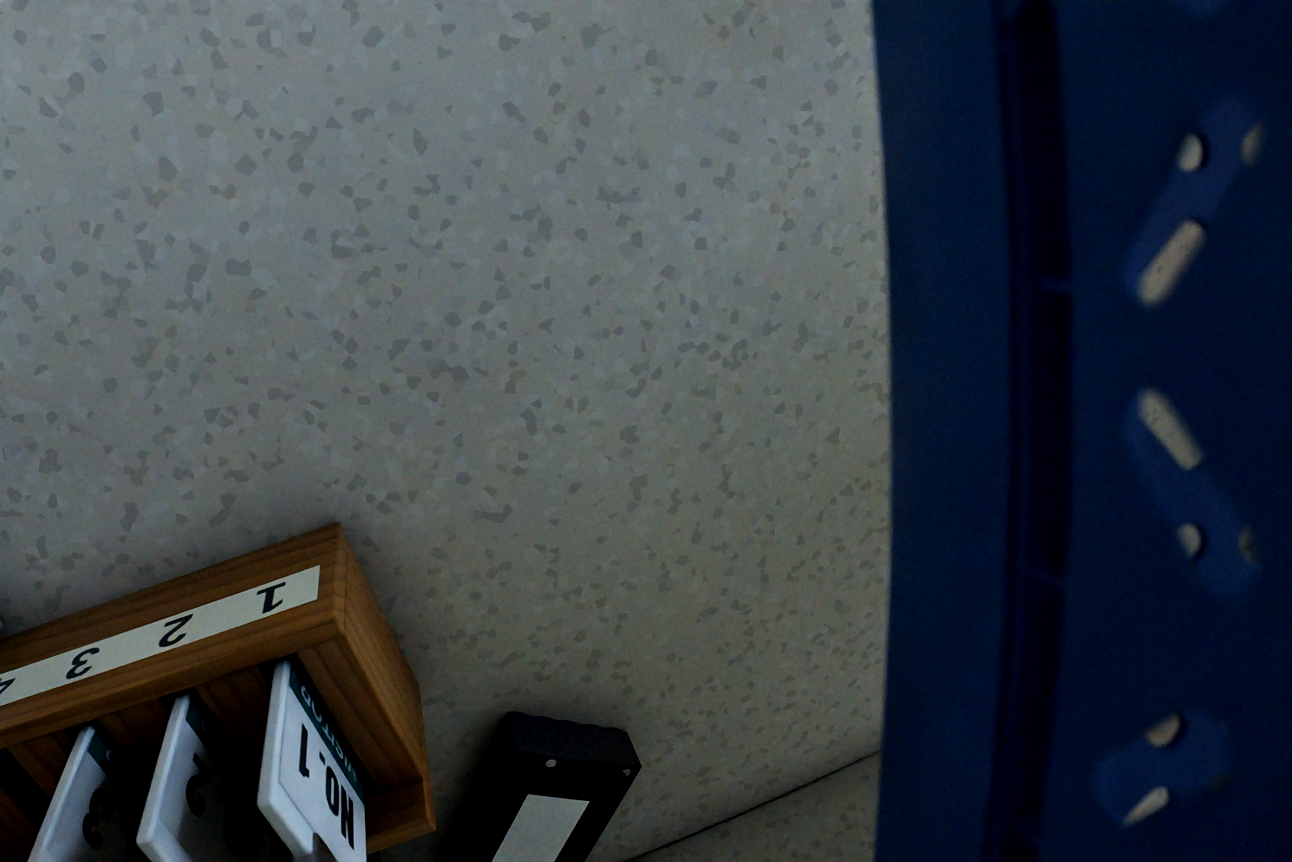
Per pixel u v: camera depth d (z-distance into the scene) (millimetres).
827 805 374
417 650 301
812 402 303
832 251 281
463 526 286
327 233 237
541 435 280
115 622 247
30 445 237
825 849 352
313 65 219
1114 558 54
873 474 324
